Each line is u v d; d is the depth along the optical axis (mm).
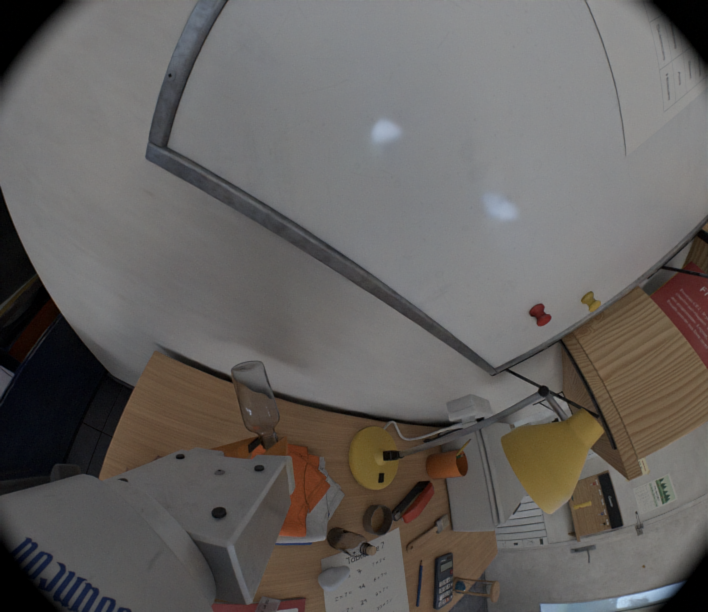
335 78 58
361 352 245
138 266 138
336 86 61
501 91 55
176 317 196
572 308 173
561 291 153
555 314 180
